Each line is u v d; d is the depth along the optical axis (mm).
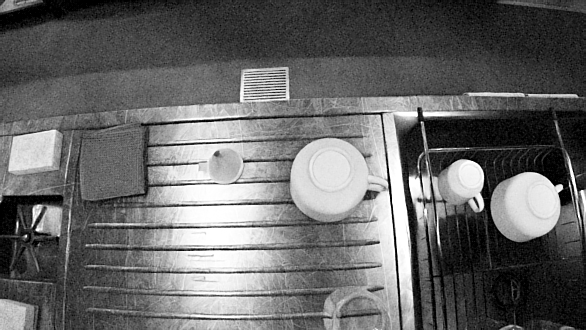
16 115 1499
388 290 455
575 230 686
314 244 472
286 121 530
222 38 1586
